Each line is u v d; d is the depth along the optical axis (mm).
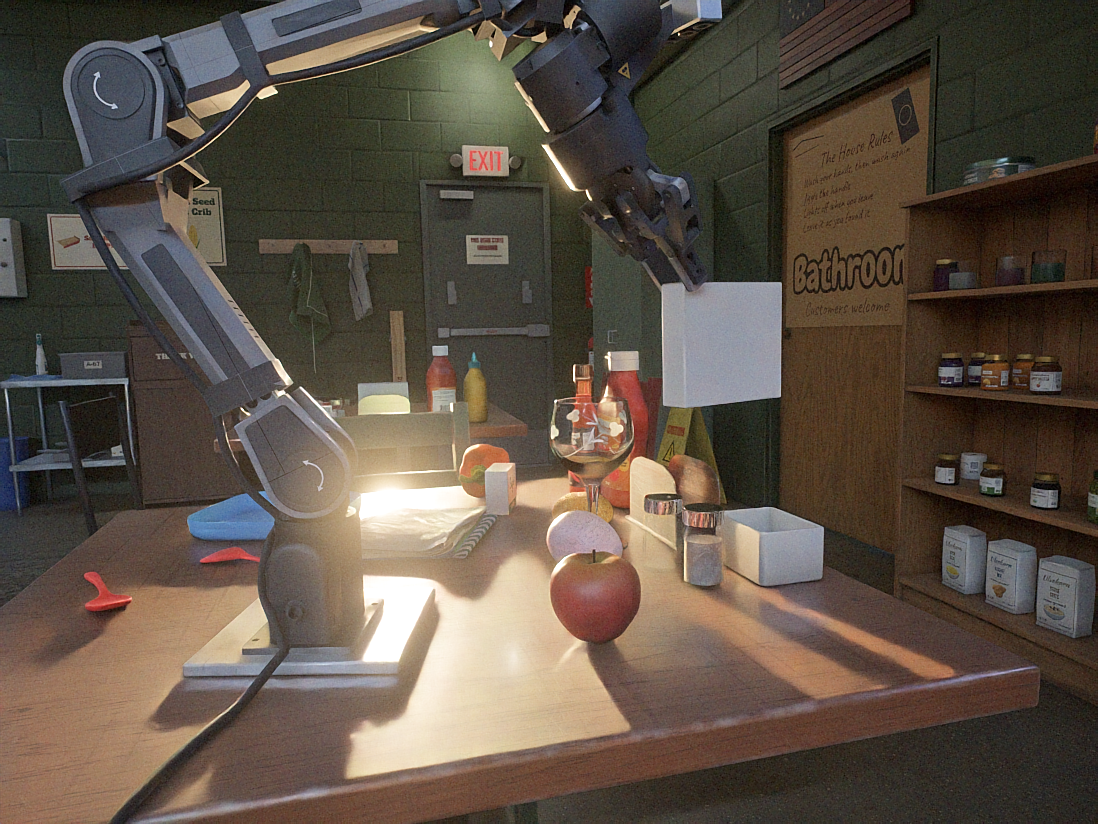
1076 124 2189
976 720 1864
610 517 899
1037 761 1684
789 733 461
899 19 2825
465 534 836
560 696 482
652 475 851
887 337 3122
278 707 476
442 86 5140
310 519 565
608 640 550
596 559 569
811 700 469
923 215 2454
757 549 675
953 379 2369
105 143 492
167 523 967
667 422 4320
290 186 4973
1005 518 2483
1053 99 2256
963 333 2541
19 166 4588
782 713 460
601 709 464
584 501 893
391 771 404
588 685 496
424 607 620
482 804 414
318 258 5063
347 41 538
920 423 2537
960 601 2337
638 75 603
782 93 3637
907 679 493
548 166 5378
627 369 974
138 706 482
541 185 5364
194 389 4459
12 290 4517
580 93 561
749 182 3977
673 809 1547
